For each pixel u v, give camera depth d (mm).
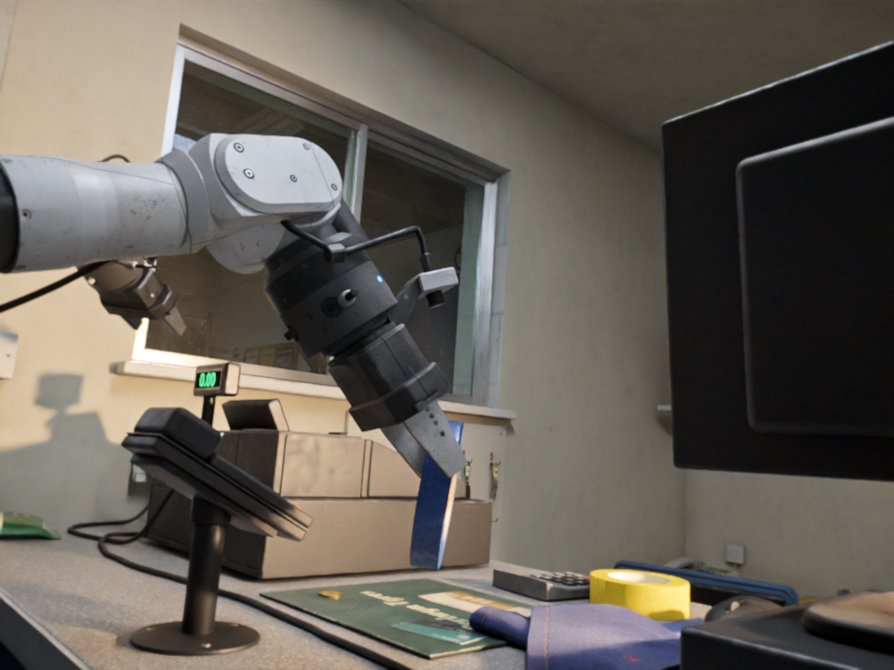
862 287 469
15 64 1411
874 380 460
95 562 984
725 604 782
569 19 2117
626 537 2608
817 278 491
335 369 592
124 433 1487
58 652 594
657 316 2871
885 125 467
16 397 1363
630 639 680
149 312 1087
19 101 1410
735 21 2075
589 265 2599
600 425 2562
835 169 488
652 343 2830
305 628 695
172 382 1562
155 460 608
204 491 620
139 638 615
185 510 1102
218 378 1173
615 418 2625
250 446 1024
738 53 2232
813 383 488
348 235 578
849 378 471
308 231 566
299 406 1764
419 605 825
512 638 682
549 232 2464
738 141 567
